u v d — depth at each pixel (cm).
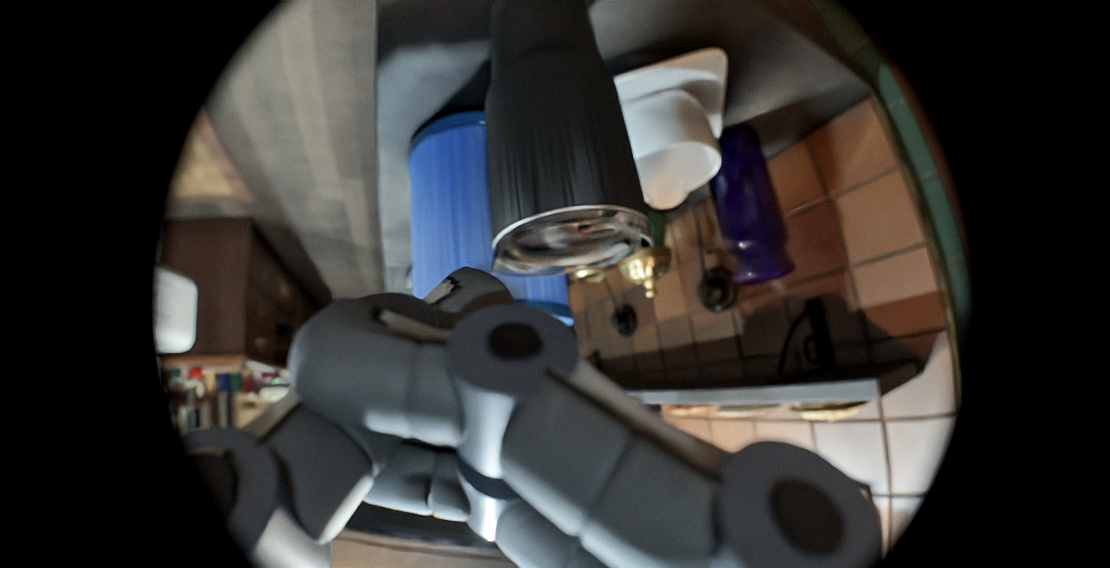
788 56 33.2
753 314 57.4
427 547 30.8
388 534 30.3
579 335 111.5
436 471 5.3
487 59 30.8
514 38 22.2
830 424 45.8
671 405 56.5
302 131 146.4
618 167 19.7
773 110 42.0
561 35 21.7
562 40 21.6
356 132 154.8
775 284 53.6
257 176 168.8
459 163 35.2
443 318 6.3
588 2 26.4
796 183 49.6
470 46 29.1
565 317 36.5
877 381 29.5
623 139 21.0
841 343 44.8
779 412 53.3
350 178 188.4
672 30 29.8
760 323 56.3
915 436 35.8
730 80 36.5
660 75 34.1
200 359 173.9
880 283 40.2
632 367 87.4
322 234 246.7
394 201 52.5
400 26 25.9
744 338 59.1
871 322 41.3
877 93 38.7
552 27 21.8
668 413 76.4
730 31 30.1
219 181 162.9
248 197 183.7
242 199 184.0
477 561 31.6
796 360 50.8
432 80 32.1
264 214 205.6
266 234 230.6
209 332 180.7
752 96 39.3
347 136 156.1
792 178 50.1
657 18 28.4
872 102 38.9
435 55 29.4
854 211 42.7
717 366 64.3
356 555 29.1
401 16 25.1
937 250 34.5
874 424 40.6
